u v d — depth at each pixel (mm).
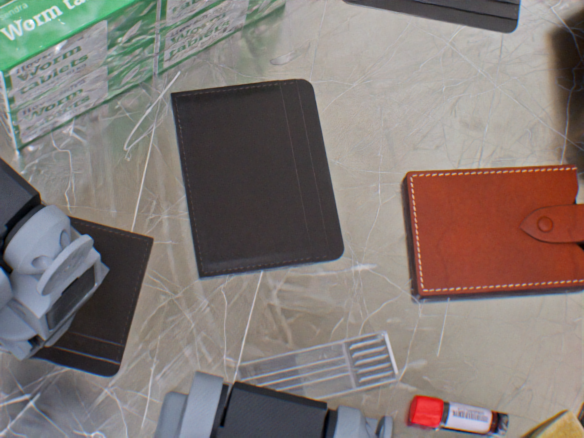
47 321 473
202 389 417
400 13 768
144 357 676
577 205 718
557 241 708
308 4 765
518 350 694
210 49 749
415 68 755
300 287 699
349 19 764
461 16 769
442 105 747
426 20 768
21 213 438
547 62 764
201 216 706
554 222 713
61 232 437
